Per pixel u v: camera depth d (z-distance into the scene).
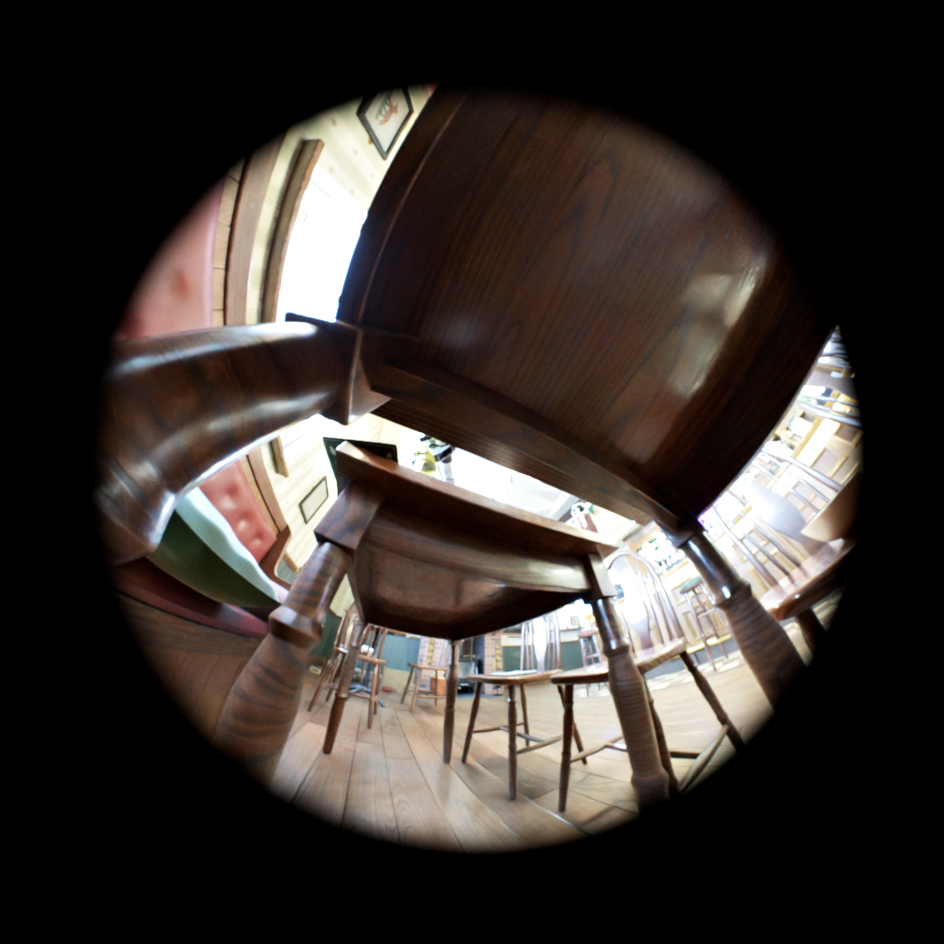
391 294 0.101
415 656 2.258
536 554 0.344
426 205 0.061
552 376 0.182
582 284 0.125
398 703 1.008
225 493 0.356
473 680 0.592
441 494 0.280
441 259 0.119
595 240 0.096
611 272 0.112
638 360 0.160
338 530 0.196
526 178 0.065
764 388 0.108
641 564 3.064
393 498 0.288
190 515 0.086
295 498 0.914
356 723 0.465
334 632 1.984
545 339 0.161
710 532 1.314
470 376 0.186
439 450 0.543
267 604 0.225
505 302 0.143
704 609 0.782
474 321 0.154
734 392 0.152
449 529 0.307
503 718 0.838
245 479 0.438
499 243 0.109
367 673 1.066
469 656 2.513
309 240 0.342
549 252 0.110
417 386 0.114
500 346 0.168
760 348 0.100
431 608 0.655
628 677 0.163
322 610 0.134
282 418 0.054
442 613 0.697
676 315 0.121
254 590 0.192
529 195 0.077
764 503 0.221
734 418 0.159
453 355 0.174
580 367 0.174
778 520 0.171
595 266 0.112
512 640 3.064
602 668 0.303
